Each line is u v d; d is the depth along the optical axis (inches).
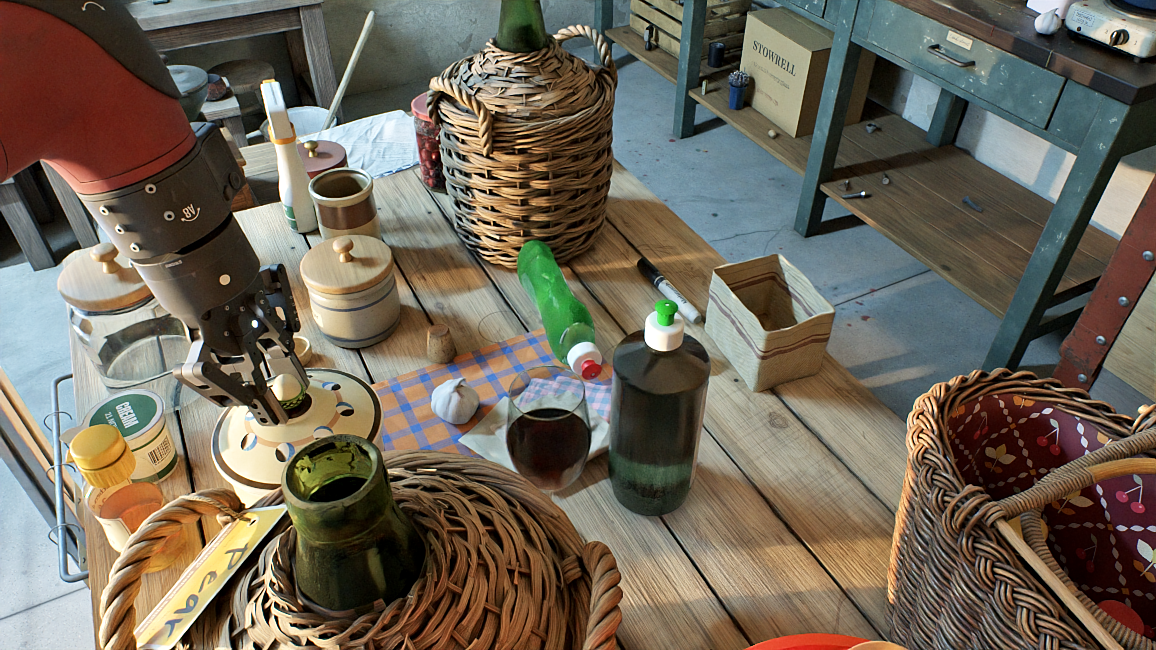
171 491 32.62
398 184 50.14
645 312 41.10
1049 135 71.18
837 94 92.28
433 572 15.31
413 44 135.25
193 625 16.37
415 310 41.12
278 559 15.62
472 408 34.72
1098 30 66.77
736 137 125.16
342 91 106.81
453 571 16.02
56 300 94.78
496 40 39.52
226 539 18.08
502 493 19.27
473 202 41.01
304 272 37.02
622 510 32.03
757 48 110.90
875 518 31.83
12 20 17.74
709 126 127.80
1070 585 19.04
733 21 126.13
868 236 105.45
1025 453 24.85
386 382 37.23
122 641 15.69
